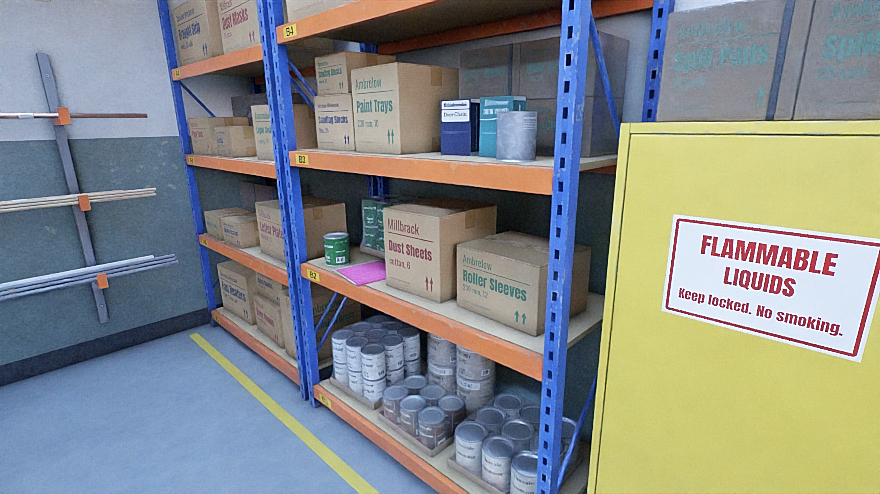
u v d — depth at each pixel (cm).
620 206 92.5
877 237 66.4
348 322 229.3
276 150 179.3
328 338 222.6
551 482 113.8
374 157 136.8
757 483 84.9
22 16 207.8
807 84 72.4
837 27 68.6
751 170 75.6
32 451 179.8
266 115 195.9
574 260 124.8
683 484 95.1
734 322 82.0
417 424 164.7
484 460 141.2
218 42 216.5
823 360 74.0
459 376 177.3
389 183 212.5
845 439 74.1
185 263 277.4
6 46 205.8
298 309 198.1
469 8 133.0
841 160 67.5
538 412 159.8
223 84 274.9
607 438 105.9
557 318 101.8
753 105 77.9
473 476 145.1
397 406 170.7
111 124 238.7
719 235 80.8
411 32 167.2
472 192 177.5
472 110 127.2
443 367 184.4
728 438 86.9
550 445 110.8
